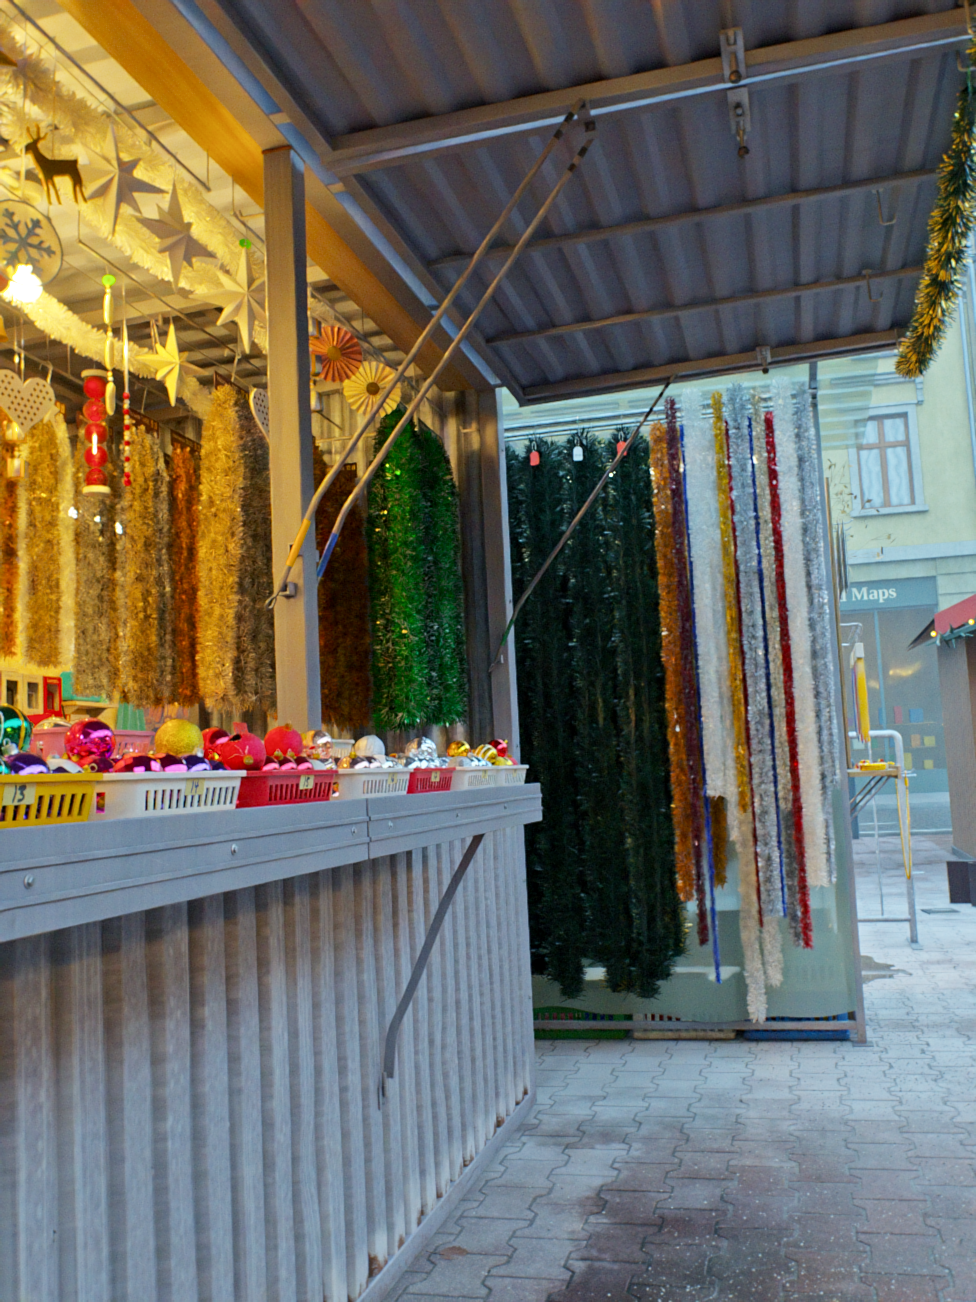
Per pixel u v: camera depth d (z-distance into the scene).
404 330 3.186
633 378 3.566
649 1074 3.795
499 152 2.301
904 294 3.176
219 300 2.331
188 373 2.767
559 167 2.376
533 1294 2.223
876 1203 2.593
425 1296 2.236
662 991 4.203
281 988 1.913
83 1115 1.378
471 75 2.037
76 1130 1.363
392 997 2.408
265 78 1.929
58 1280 1.336
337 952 2.175
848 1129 3.126
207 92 2.045
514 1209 2.668
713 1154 2.979
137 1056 1.497
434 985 2.676
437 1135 2.633
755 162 2.387
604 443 4.388
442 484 3.465
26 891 0.876
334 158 2.191
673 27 1.920
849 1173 2.794
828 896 4.092
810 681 3.965
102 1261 1.391
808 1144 3.021
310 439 2.199
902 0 1.910
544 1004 4.303
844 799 4.124
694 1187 2.752
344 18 1.860
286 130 2.191
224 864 1.171
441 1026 2.715
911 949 5.976
